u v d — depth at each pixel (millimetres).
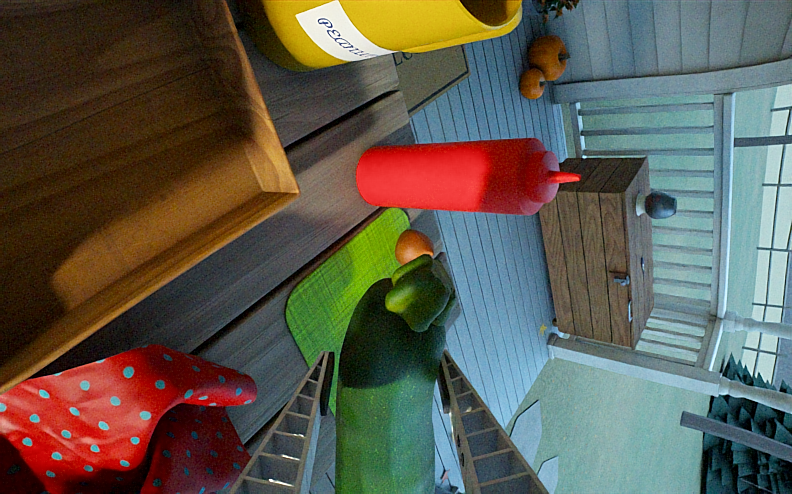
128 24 276
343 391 172
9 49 236
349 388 168
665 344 2719
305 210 394
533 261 2725
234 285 353
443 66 1935
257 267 366
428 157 378
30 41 242
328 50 316
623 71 2420
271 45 333
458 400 155
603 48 2427
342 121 417
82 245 272
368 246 451
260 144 329
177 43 300
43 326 259
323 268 412
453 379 165
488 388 2483
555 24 2519
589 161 2680
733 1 1994
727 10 2015
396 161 399
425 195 384
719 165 2318
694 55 2166
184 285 325
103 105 272
